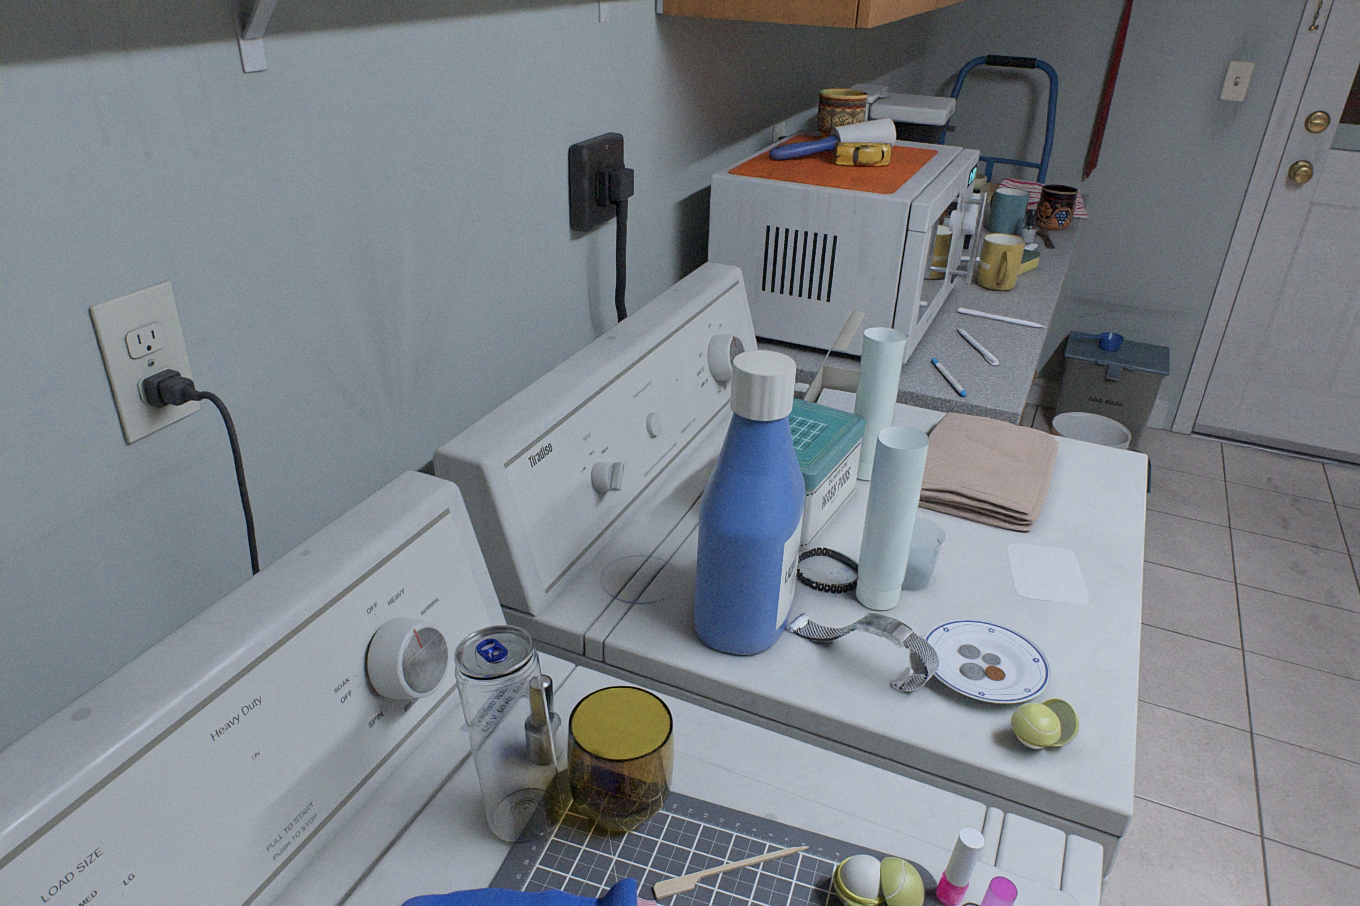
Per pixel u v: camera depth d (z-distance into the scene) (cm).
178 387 75.3
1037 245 219.3
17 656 72.0
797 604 101.0
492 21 106.8
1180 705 220.9
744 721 91.7
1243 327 321.6
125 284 73.2
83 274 69.9
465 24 102.7
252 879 67.4
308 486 96.6
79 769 57.5
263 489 91.1
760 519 86.7
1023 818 77.4
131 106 70.4
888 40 273.9
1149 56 299.3
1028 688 88.7
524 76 114.8
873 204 146.5
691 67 157.2
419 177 101.5
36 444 69.6
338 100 88.7
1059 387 354.3
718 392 137.2
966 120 329.2
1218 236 312.8
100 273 71.1
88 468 73.8
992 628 96.1
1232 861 183.8
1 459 67.5
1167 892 177.4
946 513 117.7
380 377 103.0
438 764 80.4
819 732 88.3
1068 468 128.6
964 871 65.3
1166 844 186.8
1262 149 296.2
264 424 89.4
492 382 123.6
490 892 66.6
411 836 71.2
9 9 61.4
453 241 109.4
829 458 107.5
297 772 71.1
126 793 59.7
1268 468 322.2
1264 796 198.0
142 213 73.2
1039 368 355.6
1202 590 260.4
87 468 73.8
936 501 118.2
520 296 125.1
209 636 68.1
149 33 70.4
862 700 88.6
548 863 69.2
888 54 277.6
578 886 67.6
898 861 65.9
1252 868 182.5
